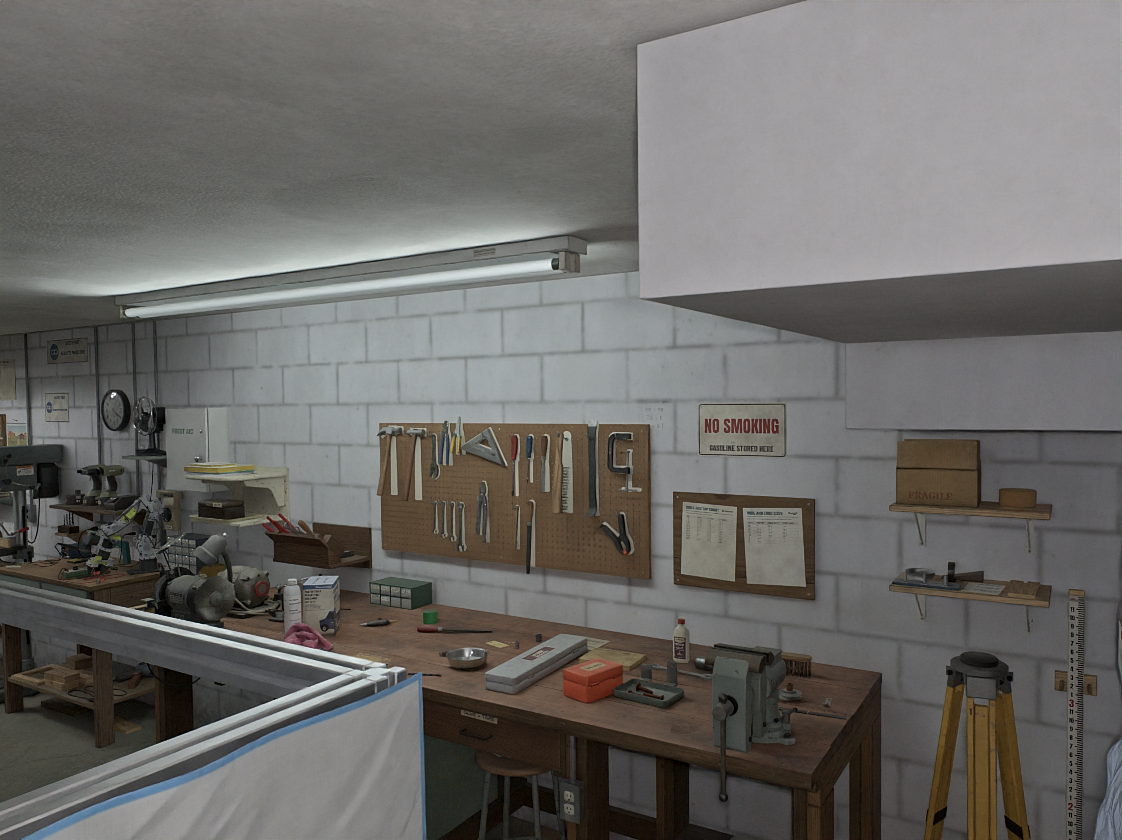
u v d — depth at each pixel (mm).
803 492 2955
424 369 3862
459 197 2048
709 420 3130
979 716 2413
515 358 3589
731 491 3096
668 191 1162
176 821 539
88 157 1681
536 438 3547
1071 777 2483
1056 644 2561
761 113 1089
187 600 3393
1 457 5199
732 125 1110
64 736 4638
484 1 1046
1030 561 2590
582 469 3403
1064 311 1446
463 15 1083
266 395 4452
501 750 2703
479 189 1973
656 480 3257
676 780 3101
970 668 2434
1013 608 2619
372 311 4022
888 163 1009
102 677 4480
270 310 4410
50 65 1226
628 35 1148
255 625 3526
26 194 1968
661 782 3113
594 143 1630
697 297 1182
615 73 1282
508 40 1160
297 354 4313
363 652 3126
